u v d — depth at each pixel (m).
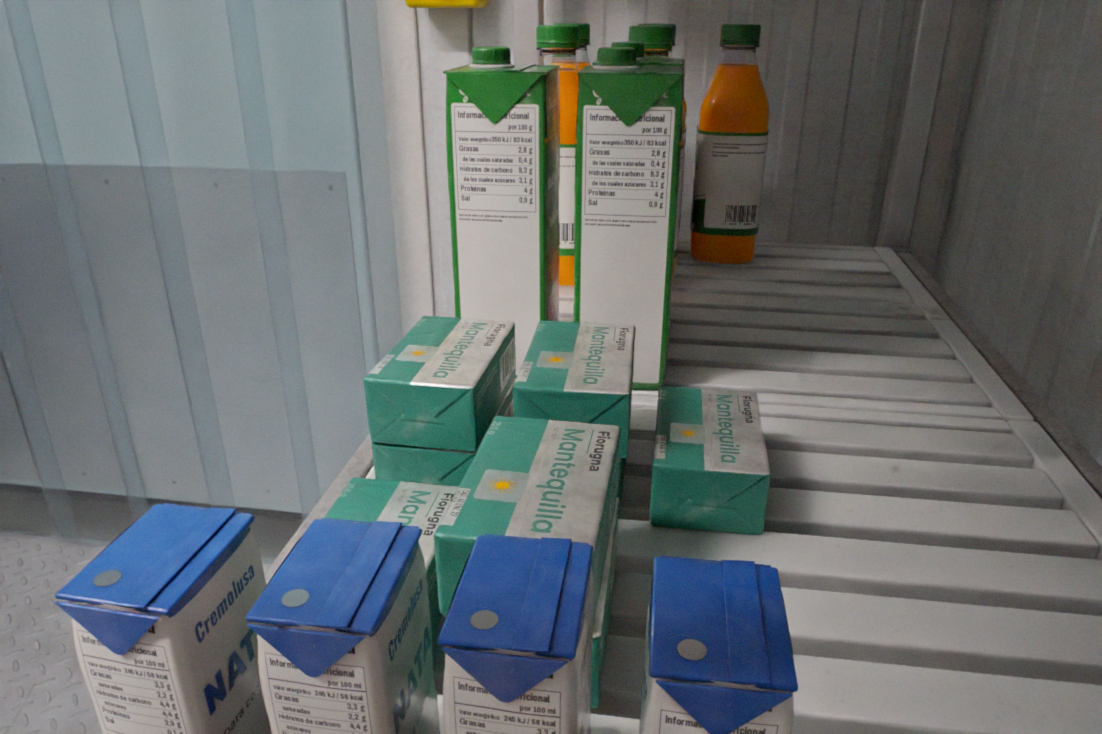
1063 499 0.468
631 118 0.516
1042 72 0.716
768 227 1.053
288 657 0.204
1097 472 0.493
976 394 0.591
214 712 0.227
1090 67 0.631
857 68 0.959
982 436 0.533
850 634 0.364
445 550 0.303
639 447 0.520
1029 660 0.351
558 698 0.197
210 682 0.224
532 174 0.541
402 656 0.221
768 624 0.200
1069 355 0.642
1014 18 0.784
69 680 1.157
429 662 0.251
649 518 0.460
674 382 0.611
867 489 0.483
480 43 1.012
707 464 0.424
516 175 0.543
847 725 0.323
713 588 0.213
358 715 0.210
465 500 0.321
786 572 0.407
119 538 0.232
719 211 0.865
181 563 0.221
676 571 0.219
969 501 0.476
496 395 0.469
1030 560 0.413
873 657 0.363
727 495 0.424
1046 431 0.545
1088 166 0.630
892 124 0.979
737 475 0.419
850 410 0.568
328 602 0.207
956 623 0.370
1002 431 0.545
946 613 0.377
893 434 0.536
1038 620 0.372
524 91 0.519
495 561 0.223
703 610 0.205
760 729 0.187
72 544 1.453
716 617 0.203
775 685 0.183
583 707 0.214
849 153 1.000
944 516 0.449
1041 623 0.370
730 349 0.669
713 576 0.217
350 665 0.203
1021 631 0.365
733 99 0.820
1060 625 0.369
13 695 1.130
